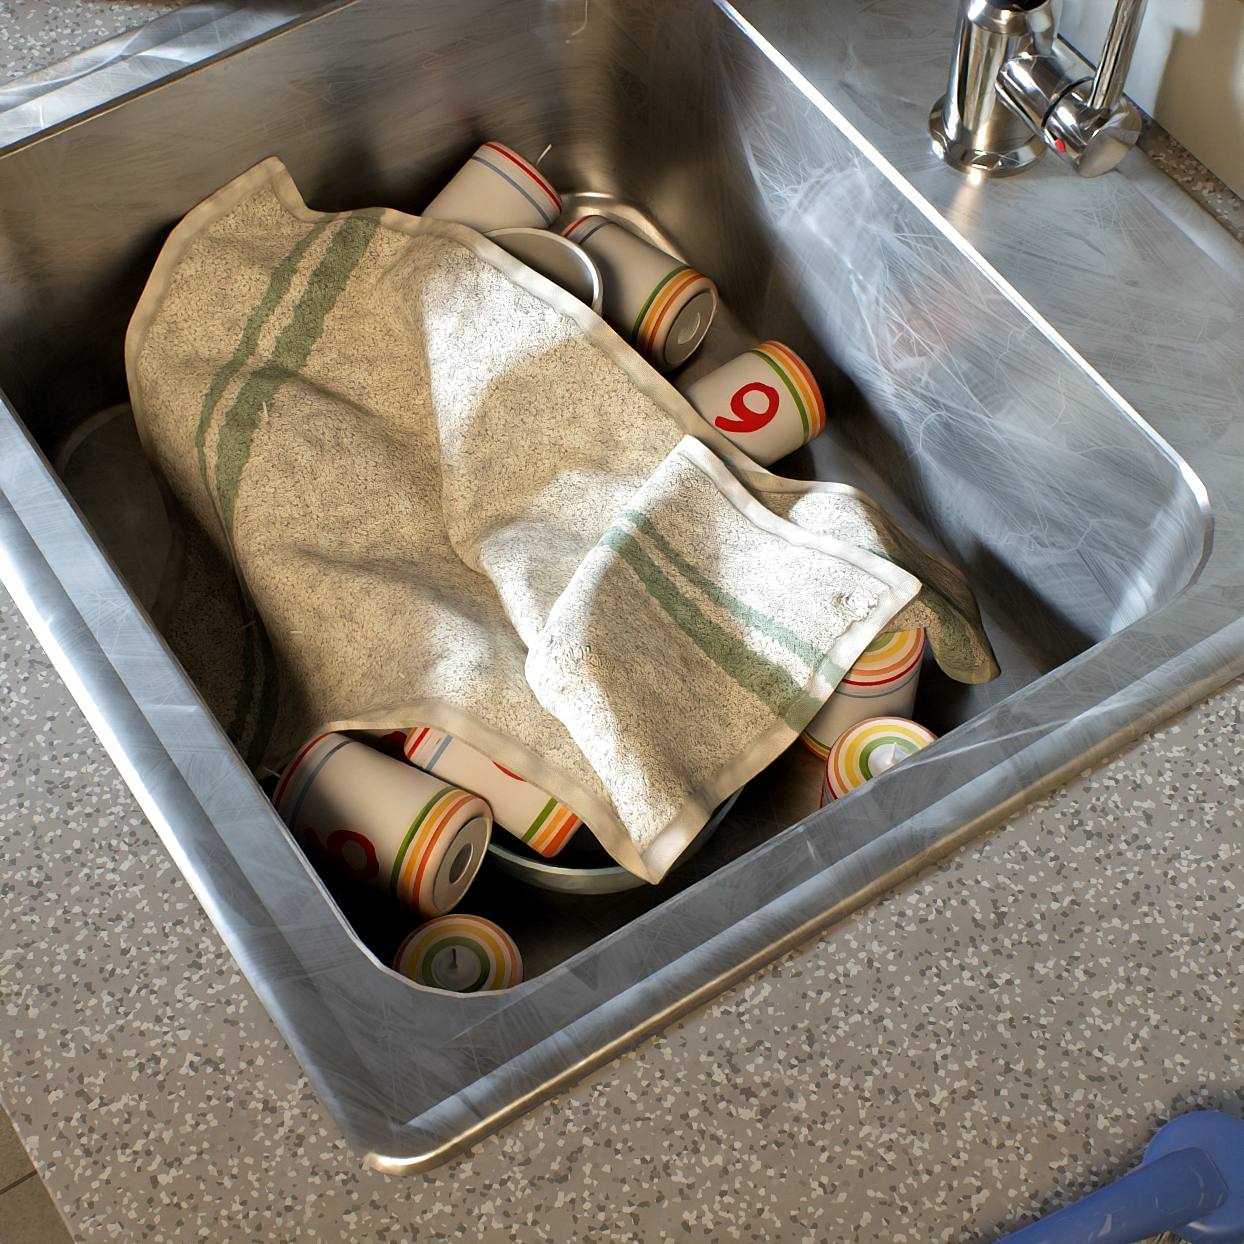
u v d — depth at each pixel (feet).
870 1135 2.510
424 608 3.156
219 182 3.600
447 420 3.434
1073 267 3.184
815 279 3.602
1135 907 2.656
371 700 3.145
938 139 3.294
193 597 3.568
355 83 3.619
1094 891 2.668
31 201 3.422
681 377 3.815
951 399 3.410
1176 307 3.142
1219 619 2.863
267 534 3.359
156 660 2.850
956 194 3.262
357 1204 2.476
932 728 3.439
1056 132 3.080
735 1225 2.457
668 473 3.398
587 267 3.552
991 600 3.552
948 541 3.598
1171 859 2.690
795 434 3.614
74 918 2.667
